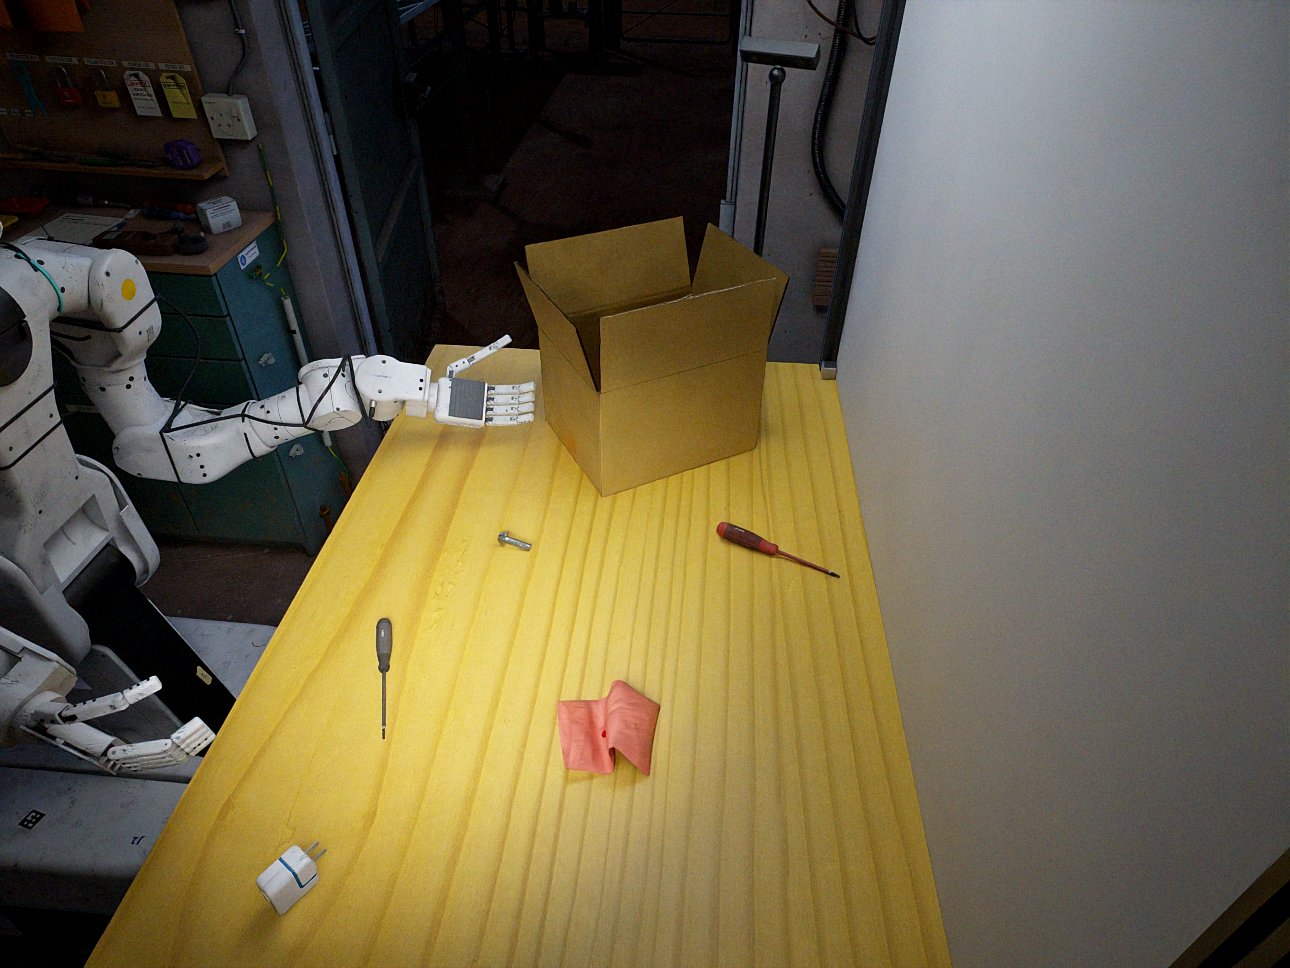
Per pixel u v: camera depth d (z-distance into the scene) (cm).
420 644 110.9
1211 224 47.1
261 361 201.4
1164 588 49.2
